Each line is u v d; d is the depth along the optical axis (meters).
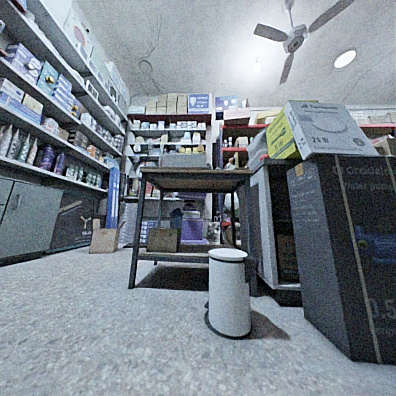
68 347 0.438
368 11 2.036
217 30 2.292
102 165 2.251
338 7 1.529
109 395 0.323
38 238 1.306
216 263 0.568
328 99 3.473
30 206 1.240
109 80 2.393
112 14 2.152
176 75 3.023
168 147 2.971
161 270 1.138
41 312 0.593
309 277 0.591
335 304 0.476
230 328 0.497
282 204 1.064
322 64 2.724
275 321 0.587
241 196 1.297
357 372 0.392
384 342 0.430
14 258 1.175
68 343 0.452
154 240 0.910
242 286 0.533
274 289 0.755
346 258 0.486
